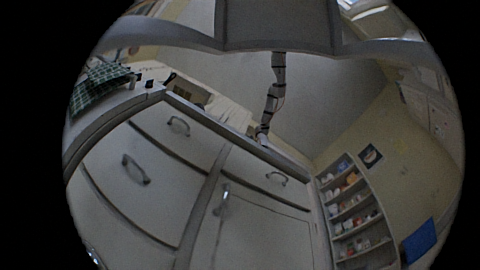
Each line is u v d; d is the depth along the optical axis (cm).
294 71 181.0
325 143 263.0
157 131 29.5
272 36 31.2
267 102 81.9
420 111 58.9
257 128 88.4
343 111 214.7
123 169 16.2
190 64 170.4
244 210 32.5
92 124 8.3
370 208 118.2
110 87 12.9
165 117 34.8
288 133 254.8
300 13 23.2
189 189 26.6
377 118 167.6
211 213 26.2
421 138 73.3
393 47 6.9
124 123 21.1
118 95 17.9
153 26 5.1
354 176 152.4
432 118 38.4
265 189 43.4
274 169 55.6
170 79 43.8
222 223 25.9
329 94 198.6
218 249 20.8
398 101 123.6
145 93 28.4
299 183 60.7
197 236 20.3
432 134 48.6
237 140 53.5
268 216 35.7
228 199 31.7
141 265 7.6
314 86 193.5
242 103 221.6
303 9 21.6
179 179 26.4
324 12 20.6
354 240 111.0
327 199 173.4
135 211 14.1
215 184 32.7
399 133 116.0
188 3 71.6
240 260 21.4
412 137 90.5
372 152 157.9
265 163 54.5
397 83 87.9
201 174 33.9
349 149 208.0
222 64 176.2
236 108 148.3
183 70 176.0
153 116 31.2
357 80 170.7
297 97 209.3
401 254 40.0
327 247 115.9
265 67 180.1
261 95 211.4
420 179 63.9
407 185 81.7
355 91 185.3
